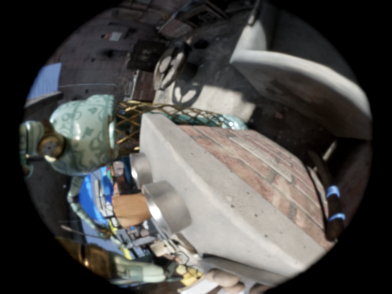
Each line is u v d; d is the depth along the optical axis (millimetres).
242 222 60
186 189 107
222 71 899
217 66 929
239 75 776
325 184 133
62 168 128
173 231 90
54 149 90
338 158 213
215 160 134
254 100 737
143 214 178
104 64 1296
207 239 90
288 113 549
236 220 63
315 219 67
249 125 812
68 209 795
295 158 464
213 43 865
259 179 158
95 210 1990
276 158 310
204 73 1089
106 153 263
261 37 193
